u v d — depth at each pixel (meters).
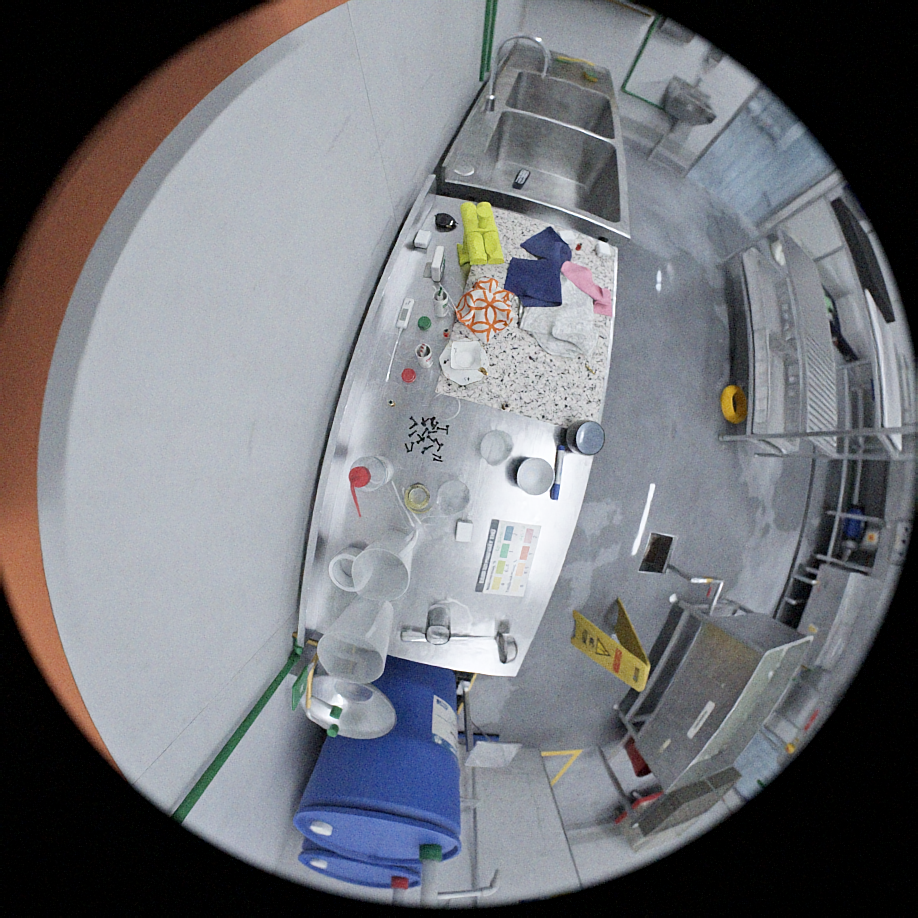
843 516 1.239
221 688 0.299
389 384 0.652
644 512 1.539
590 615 1.513
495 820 0.806
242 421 0.342
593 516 1.537
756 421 1.286
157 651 0.184
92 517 0.126
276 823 0.386
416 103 0.413
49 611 0.068
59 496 0.095
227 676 0.322
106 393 0.133
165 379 0.197
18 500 0.059
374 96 0.284
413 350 0.655
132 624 0.156
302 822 0.344
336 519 0.639
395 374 0.653
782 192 1.248
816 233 1.115
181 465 0.240
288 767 0.565
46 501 0.083
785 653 0.784
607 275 0.665
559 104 0.870
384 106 0.325
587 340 0.632
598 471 1.547
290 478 0.523
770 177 1.741
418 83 0.366
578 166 0.885
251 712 0.364
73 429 0.106
